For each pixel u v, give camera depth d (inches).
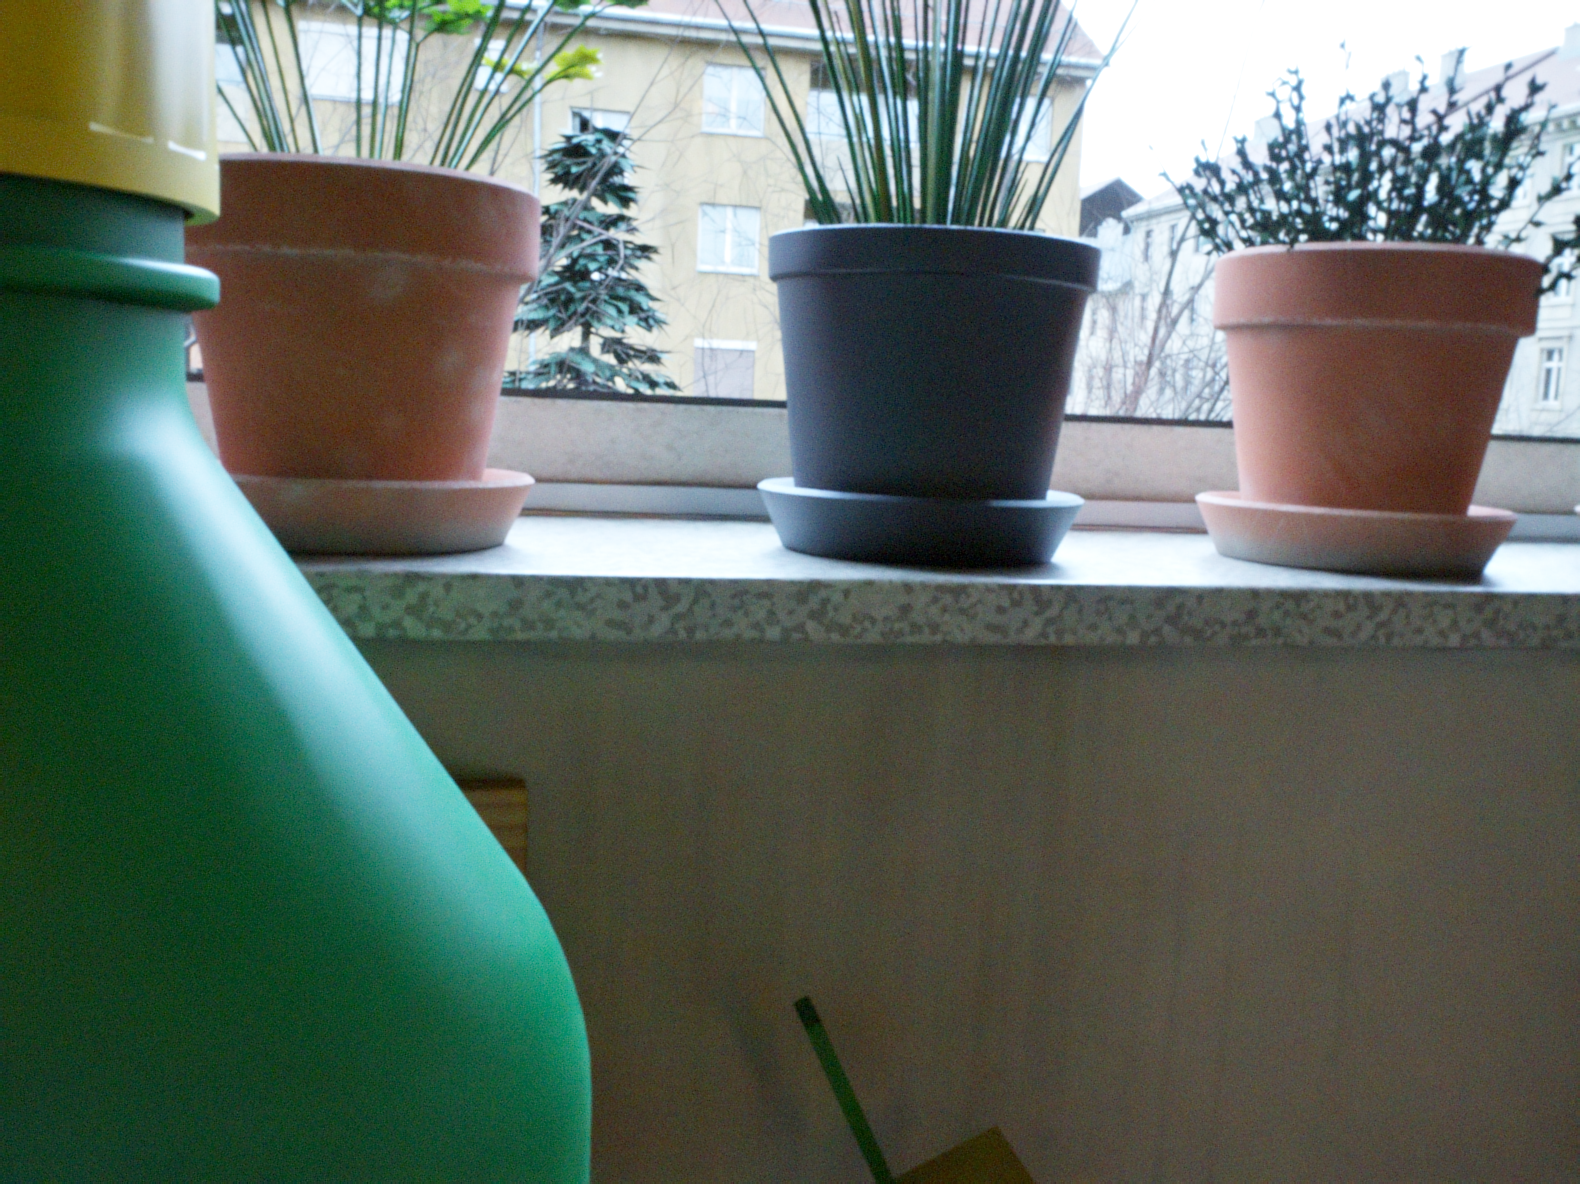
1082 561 21.33
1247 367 22.33
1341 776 24.44
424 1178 3.68
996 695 22.85
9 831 3.19
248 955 3.43
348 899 3.63
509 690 21.14
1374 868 24.83
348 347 17.57
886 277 19.02
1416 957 25.27
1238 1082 24.81
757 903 22.44
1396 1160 25.76
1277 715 24.01
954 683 22.66
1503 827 25.30
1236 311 22.04
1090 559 21.68
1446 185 20.71
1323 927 24.77
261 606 3.73
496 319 18.85
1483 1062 25.89
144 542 3.49
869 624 18.08
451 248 17.62
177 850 3.38
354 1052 3.56
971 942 23.34
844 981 22.94
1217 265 22.82
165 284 3.57
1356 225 22.15
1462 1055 25.77
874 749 22.52
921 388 19.27
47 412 3.39
